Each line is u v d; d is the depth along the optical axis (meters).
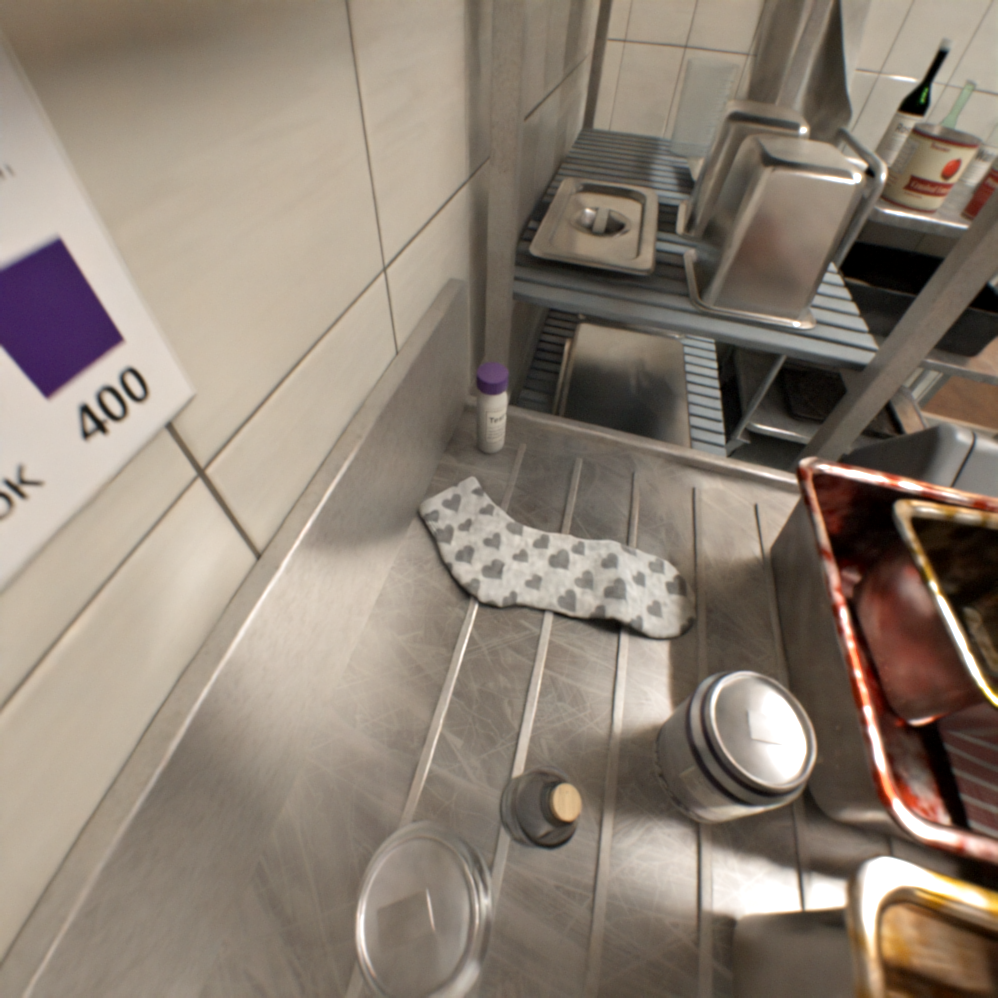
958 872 0.272
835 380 1.680
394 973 0.166
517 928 0.257
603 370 0.978
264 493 0.236
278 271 0.209
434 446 0.458
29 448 0.119
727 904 0.264
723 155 0.589
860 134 1.286
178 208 0.152
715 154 0.596
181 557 0.189
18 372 0.113
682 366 0.996
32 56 0.102
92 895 0.153
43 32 0.103
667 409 0.901
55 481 0.128
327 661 0.314
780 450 1.762
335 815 0.290
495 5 0.340
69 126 0.114
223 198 0.169
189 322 0.168
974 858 0.198
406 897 0.180
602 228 0.624
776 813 0.294
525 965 0.247
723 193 0.533
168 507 0.178
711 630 0.375
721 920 0.260
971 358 1.238
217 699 0.203
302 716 0.293
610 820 0.289
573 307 0.537
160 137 0.140
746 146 0.486
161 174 0.143
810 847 0.282
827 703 0.287
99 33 0.115
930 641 0.293
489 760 0.312
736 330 0.505
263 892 0.264
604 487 0.472
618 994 0.240
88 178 0.122
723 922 0.259
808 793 0.301
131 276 0.137
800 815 0.291
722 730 0.223
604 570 0.394
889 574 0.337
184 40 0.139
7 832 0.136
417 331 0.377
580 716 0.332
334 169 0.231
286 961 0.245
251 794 0.249
